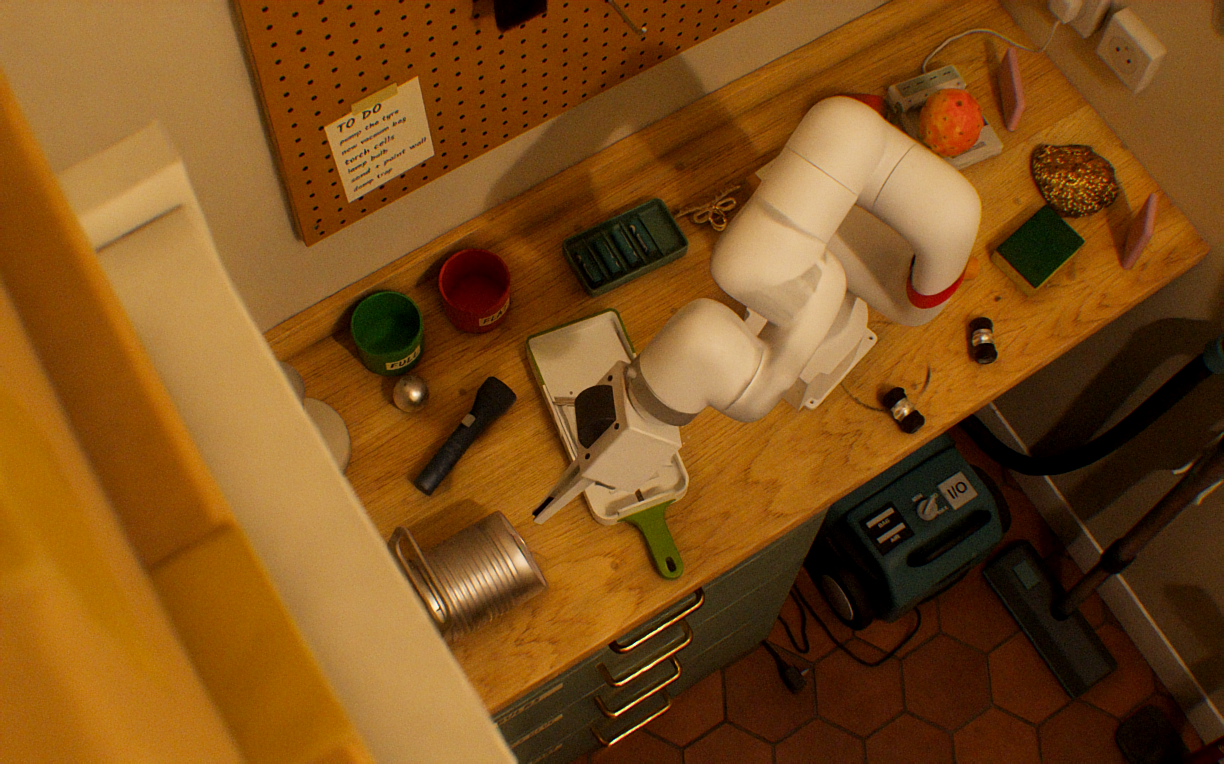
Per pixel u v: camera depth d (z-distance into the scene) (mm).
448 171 1669
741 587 2046
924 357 1834
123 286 506
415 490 1755
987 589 2653
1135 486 2377
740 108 1958
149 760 156
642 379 1386
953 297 1868
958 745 2538
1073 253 1871
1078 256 1897
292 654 282
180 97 1342
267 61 1336
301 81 1388
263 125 1449
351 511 475
